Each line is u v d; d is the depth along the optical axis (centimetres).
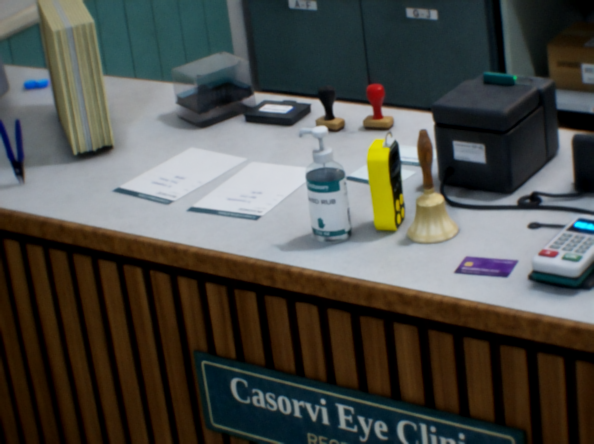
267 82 466.2
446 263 232.2
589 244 221.8
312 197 242.7
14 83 344.2
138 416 277.5
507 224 241.4
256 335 251.3
